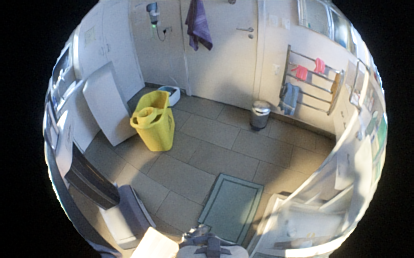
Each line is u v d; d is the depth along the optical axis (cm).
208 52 155.6
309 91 132.8
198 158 148.9
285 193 118.6
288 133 163.7
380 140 12.2
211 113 189.1
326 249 11.1
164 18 136.6
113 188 89.4
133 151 155.4
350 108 87.5
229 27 124.2
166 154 152.7
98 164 141.3
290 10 81.5
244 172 136.8
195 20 114.9
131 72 203.4
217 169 140.4
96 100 110.6
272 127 170.7
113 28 126.1
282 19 93.4
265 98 166.6
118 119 141.0
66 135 29.4
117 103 130.2
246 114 185.8
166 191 126.1
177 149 156.5
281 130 167.1
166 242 34.8
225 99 194.4
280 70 134.6
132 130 161.1
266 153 148.7
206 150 154.7
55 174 6.0
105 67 119.8
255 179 131.3
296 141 155.6
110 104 125.0
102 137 170.5
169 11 127.0
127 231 73.7
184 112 192.5
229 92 183.9
